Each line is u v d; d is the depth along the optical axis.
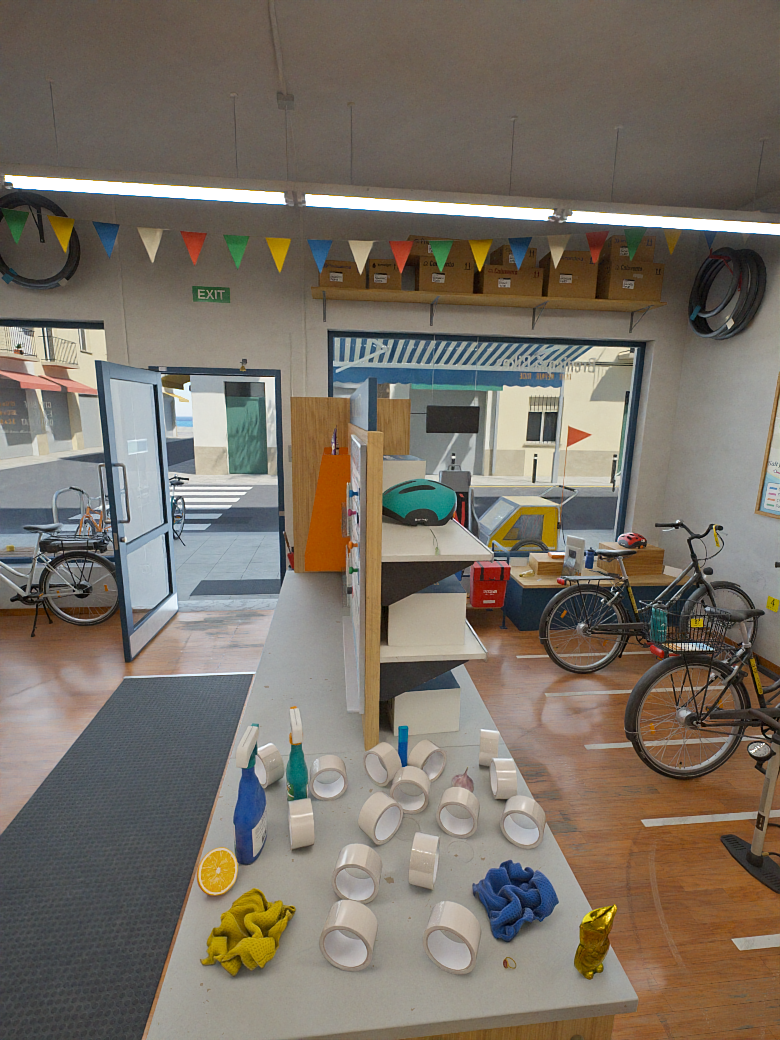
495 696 3.372
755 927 1.859
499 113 2.844
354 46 2.347
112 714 3.092
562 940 0.930
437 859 1.067
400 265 3.385
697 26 2.193
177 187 2.737
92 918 1.846
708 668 2.578
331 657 2.001
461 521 4.388
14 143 3.253
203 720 3.048
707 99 2.688
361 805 1.244
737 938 1.817
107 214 3.977
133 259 4.062
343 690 1.763
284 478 4.556
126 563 3.654
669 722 3.115
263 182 2.773
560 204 2.958
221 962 0.849
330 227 4.163
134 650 3.789
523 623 4.405
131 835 2.211
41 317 4.080
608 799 2.474
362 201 2.847
